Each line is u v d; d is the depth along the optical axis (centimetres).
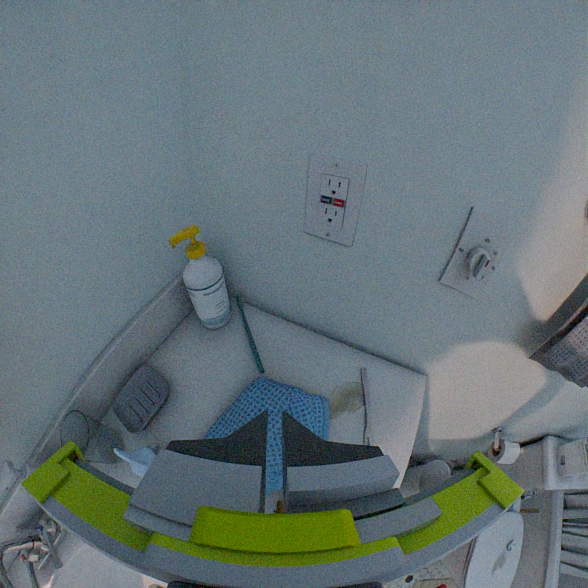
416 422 27.4
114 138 14.4
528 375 20.0
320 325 41.2
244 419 25.6
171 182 27.8
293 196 25.9
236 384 32.9
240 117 19.7
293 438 7.8
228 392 31.8
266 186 26.4
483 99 6.3
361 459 5.9
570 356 8.3
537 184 7.7
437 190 16.4
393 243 23.7
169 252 34.4
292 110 17.1
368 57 9.0
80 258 17.8
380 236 24.0
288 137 20.0
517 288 15.9
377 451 6.2
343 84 12.6
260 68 13.5
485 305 20.6
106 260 22.3
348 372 35.0
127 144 16.7
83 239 17.4
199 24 7.9
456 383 32.6
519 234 12.5
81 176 13.1
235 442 7.0
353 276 30.1
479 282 19.1
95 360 23.4
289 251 32.7
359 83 11.9
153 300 33.1
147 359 34.0
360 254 27.2
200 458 5.3
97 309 22.9
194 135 23.9
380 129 15.0
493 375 25.8
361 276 29.4
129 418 25.0
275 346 38.4
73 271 17.3
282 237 31.5
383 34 6.2
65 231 14.2
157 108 16.9
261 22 7.9
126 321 29.3
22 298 9.9
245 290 45.3
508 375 23.4
